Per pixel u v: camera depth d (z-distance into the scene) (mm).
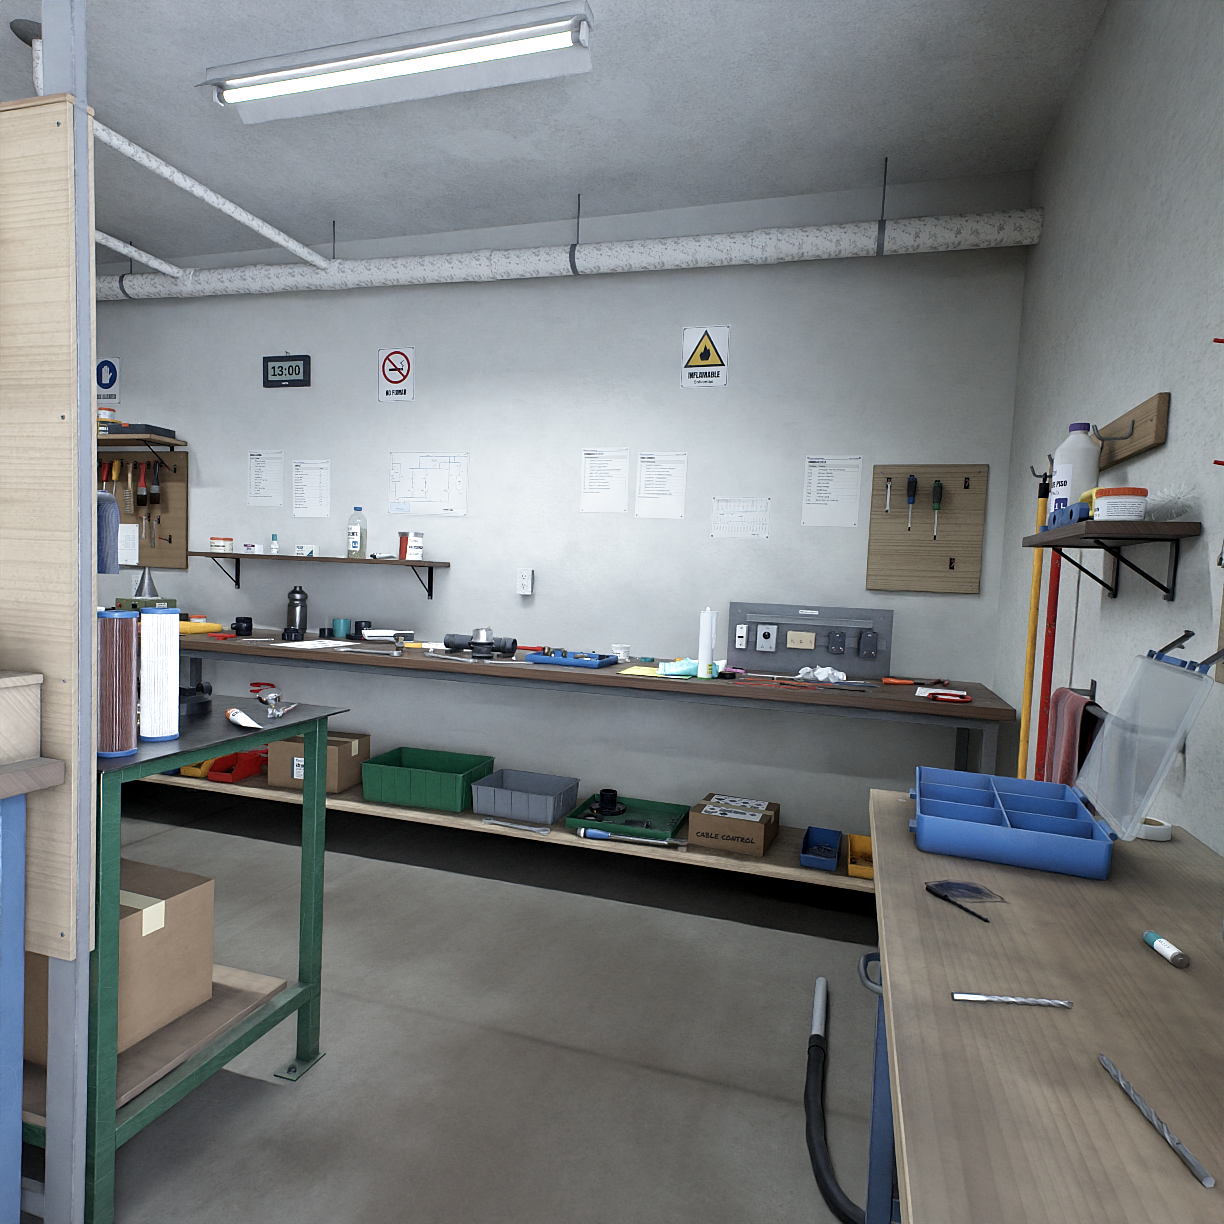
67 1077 1252
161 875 1742
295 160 2951
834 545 3061
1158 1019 653
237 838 3338
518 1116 1719
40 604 1213
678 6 2075
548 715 3465
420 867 3094
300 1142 1621
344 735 3520
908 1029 619
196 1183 1510
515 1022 2069
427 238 3536
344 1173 1545
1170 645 1119
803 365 3066
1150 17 1677
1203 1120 532
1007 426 2860
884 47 2202
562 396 3375
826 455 3052
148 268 4021
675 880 3069
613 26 2159
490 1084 1820
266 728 1610
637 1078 1863
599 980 2296
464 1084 1816
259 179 3112
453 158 2879
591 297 3315
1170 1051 609
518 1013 2111
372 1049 1933
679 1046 1995
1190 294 1354
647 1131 1690
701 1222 1463
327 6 2137
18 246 1190
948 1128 510
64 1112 1257
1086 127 2124
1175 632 1318
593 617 3379
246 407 3880
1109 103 1927
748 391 3135
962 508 2901
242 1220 1431
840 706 2466
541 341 3393
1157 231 1533
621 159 2834
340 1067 1861
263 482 3867
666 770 3311
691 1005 2185
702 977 2339
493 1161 1588
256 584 3913
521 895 2867
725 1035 2051
